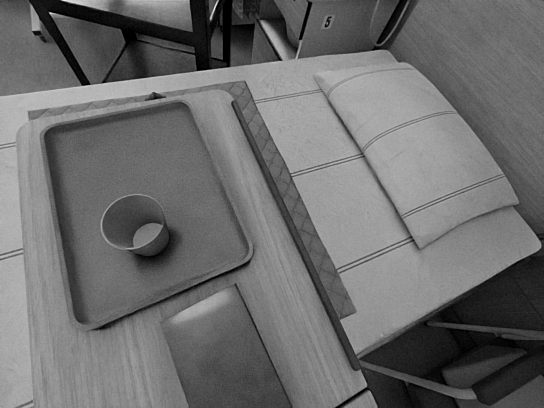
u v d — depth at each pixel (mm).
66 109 640
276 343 350
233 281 375
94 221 374
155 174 422
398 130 658
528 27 675
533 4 655
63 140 420
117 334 324
